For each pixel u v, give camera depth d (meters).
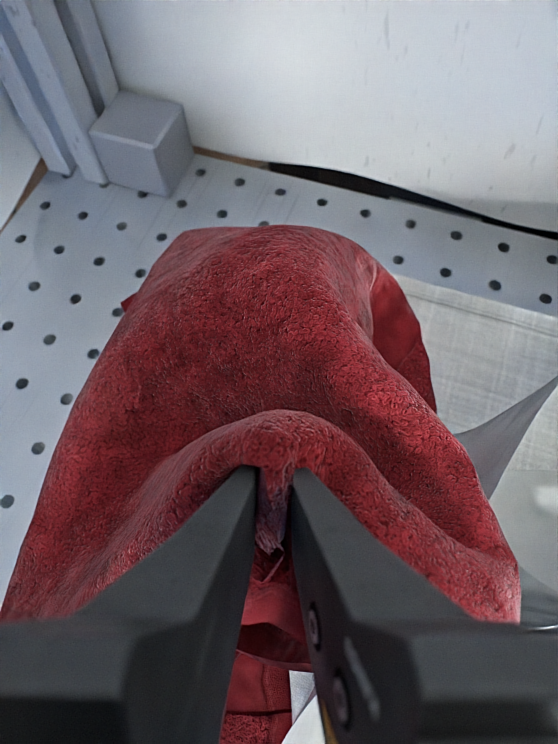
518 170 0.254
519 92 0.224
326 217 0.289
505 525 0.208
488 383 0.238
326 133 0.284
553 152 0.240
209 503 0.100
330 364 0.160
